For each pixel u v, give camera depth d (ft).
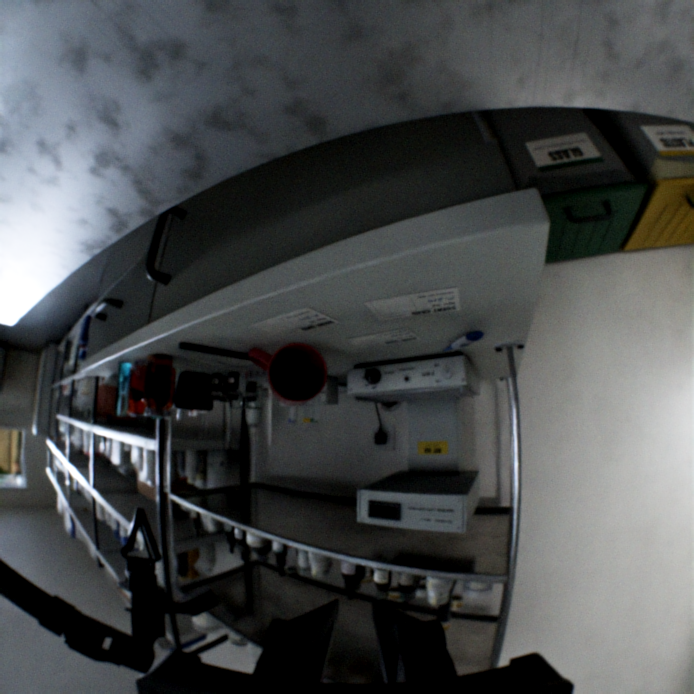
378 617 0.415
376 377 1.653
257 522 2.255
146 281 1.547
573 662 1.389
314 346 1.394
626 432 1.814
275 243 0.917
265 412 4.148
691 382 1.480
